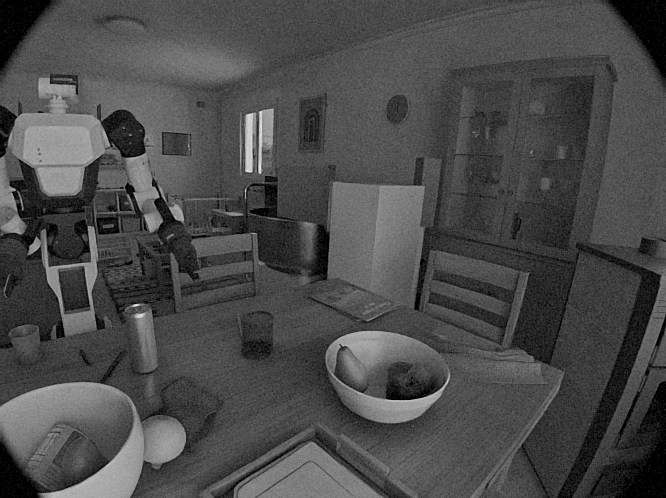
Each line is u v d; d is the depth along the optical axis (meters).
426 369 0.650
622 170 1.816
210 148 6.123
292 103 4.280
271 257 2.184
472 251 2.252
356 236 1.776
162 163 5.629
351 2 2.399
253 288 1.629
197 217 6.273
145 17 2.656
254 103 5.016
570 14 1.854
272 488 0.443
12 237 0.791
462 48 2.484
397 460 0.538
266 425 0.603
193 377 0.725
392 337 0.769
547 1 1.928
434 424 0.626
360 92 3.368
